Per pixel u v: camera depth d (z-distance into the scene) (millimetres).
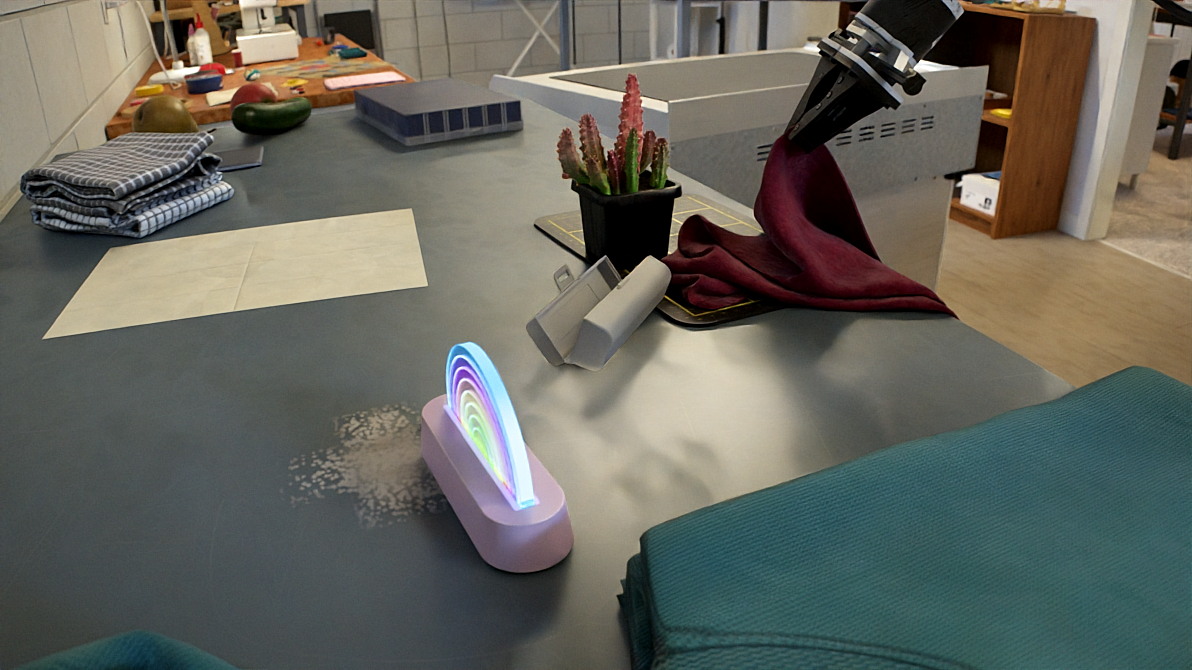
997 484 338
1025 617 270
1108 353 2260
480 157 987
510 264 671
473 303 604
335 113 1284
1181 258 2971
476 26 5531
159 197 782
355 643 317
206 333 570
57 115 1222
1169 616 267
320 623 327
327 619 329
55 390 500
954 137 1940
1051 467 348
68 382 509
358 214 801
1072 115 2993
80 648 231
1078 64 2888
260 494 403
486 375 353
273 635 320
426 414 419
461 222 768
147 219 760
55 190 775
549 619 330
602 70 1902
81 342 562
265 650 313
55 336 572
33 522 380
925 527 318
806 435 445
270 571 354
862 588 293
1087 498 328
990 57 3340
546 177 900
